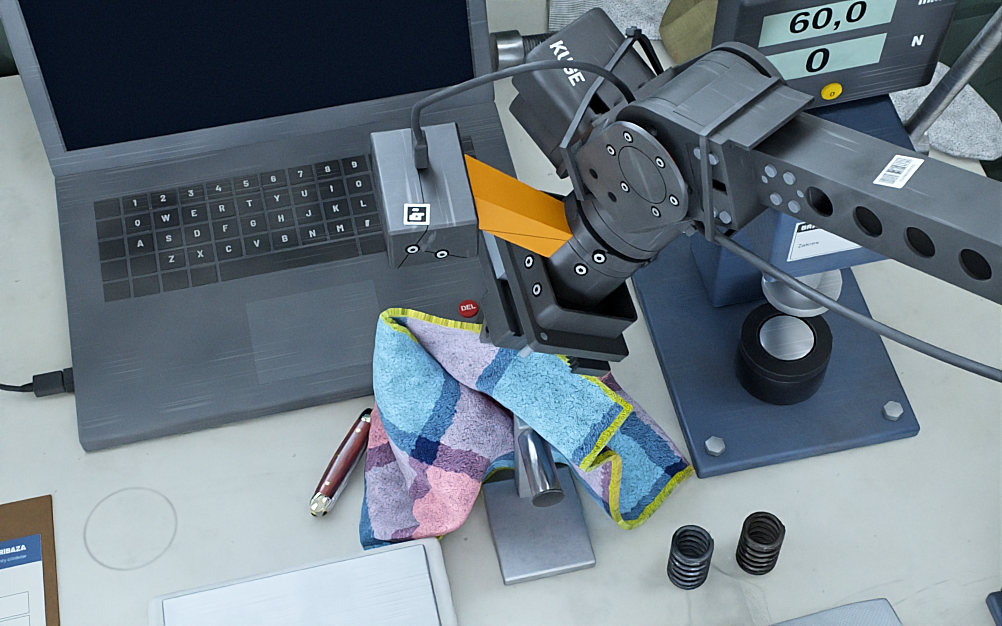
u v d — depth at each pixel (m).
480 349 0.940
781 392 1.028
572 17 1.242
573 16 1.242
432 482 0.967
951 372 1.068
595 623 0.974
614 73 0.804
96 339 1.074
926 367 1.071
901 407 1.034
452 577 0.992
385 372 0.944
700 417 1.039
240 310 1.085
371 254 1.109
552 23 1.240
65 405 1.067
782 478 1.027
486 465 0.972
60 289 1.119
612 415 0.908
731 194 0.714
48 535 1.011
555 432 0.910
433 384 0.951
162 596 0.952
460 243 0.791
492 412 0.974
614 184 0.769
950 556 0.995
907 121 0.888
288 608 0.937
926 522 1.008
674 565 0.969
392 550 0.957
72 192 1.143
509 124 1.195
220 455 1.043
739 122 0.705
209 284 1.097
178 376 1.056
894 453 1.035
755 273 1.058
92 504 1.026
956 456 1.034
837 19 0.811
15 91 1.220
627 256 0.844
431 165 0.796
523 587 0.988
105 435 1.033
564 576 0.991
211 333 1.075
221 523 1.016
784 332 1.029
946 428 1.045
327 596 0.941
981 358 1.074
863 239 0.682
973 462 1.031
